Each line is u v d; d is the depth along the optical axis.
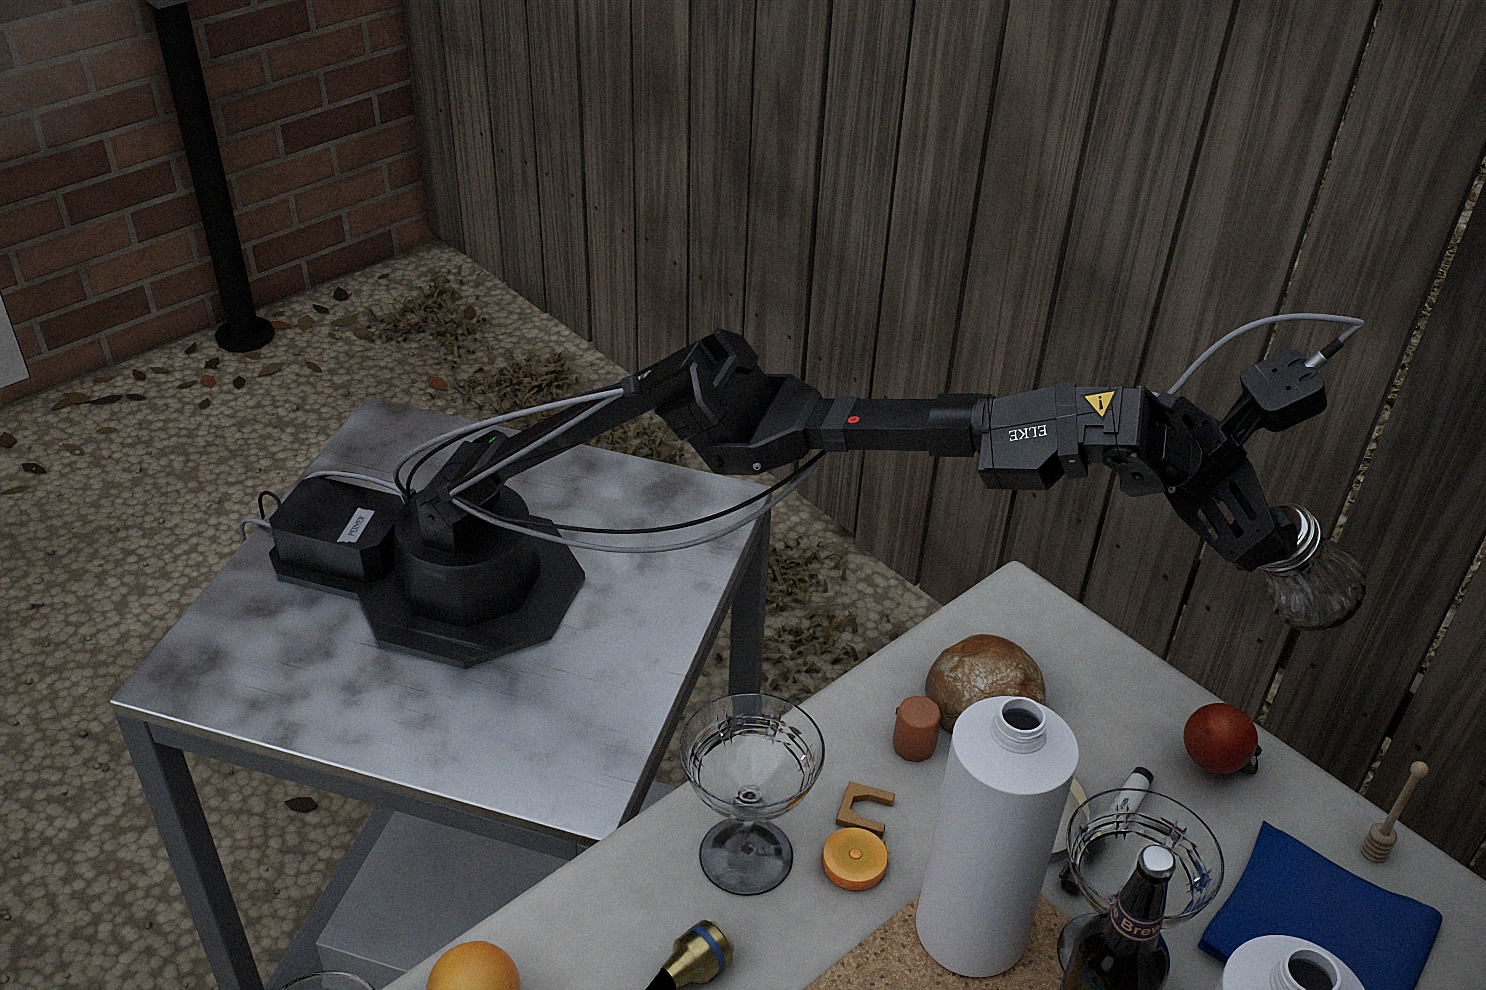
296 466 2.609
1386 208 1.479
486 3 2.603
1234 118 1.563
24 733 2.133
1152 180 1.679
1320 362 1.031
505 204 2.862
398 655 1.327
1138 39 1.613
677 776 2.109
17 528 2.465
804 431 1.110
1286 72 1.495
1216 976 1.062
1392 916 1.094
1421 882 1.129
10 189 2.513
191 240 2.797
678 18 2.211
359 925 1.623
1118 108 1.672
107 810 2.034
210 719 1.264
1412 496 1.596
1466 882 1.130
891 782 1.188
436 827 1.726
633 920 1.083
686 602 1.390
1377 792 1.812
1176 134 1.628
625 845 1.134
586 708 1.286
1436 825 1.764
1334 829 1.165
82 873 1.956
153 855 1.981
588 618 1.370
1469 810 1.717
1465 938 1.092
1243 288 1.645
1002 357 1.990
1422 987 1.060
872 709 1.246
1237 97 1.549
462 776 1.225
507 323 2.971
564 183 2.662
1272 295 1.620
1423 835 1.786
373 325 2.951
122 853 1.982
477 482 1.260
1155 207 1.691
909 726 1.178
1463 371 1.489
